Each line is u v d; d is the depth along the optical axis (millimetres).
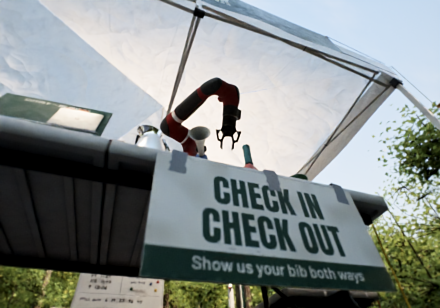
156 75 2453
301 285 536
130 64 2349
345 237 679
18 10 1743
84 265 1029
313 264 584
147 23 1833
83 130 805
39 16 1836
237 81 2413
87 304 2608
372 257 663
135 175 665
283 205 680
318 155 2489
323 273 576
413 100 1702
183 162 659
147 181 665
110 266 1061
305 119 2498
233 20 1657
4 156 573
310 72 2180
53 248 953
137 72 2464
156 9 1722
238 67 2202
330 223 696
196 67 2247
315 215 696
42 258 1007
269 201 672
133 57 2226
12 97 873
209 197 612
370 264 644
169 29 1865
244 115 2743
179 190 595
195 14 1462
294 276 545
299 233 633
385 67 1948
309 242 624
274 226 620
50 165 599
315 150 2663
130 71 2479
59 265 997
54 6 1798
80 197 744
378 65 1900
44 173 664
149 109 3097
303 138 2616
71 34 2040
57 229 860
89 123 851
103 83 2487
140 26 1866
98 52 2266
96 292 2724
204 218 567
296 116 2515
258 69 2205
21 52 1928
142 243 961
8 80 2022
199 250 512
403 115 3686
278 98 2499
